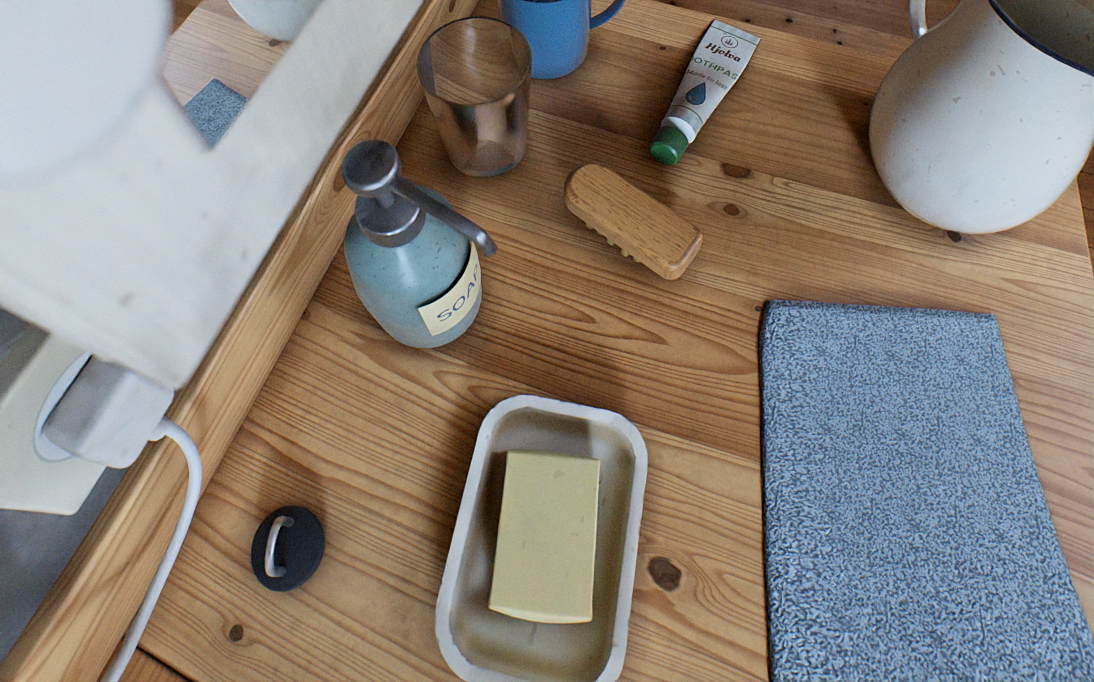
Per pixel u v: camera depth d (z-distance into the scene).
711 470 0.350
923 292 0.412
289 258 0.384
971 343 0.385
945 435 0.350
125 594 0.295
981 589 0.303
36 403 0.222
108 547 0.277
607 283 0.428
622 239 0.416
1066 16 0.391
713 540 0.326
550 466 0.329
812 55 0.550
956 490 0.331
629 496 0.328
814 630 0.296
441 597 0.298
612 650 0.283
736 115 0.513
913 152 0.401
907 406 0.362
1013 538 0.317
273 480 0.349
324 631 0.302
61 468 0.239
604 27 0.576
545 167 0.487
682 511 0.336
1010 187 0.366
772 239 0.444
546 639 0.297
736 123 0.508
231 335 0.341
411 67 0.492
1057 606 0.300
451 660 0.281
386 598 0.312
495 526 0.330
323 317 0.414
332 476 0.351
